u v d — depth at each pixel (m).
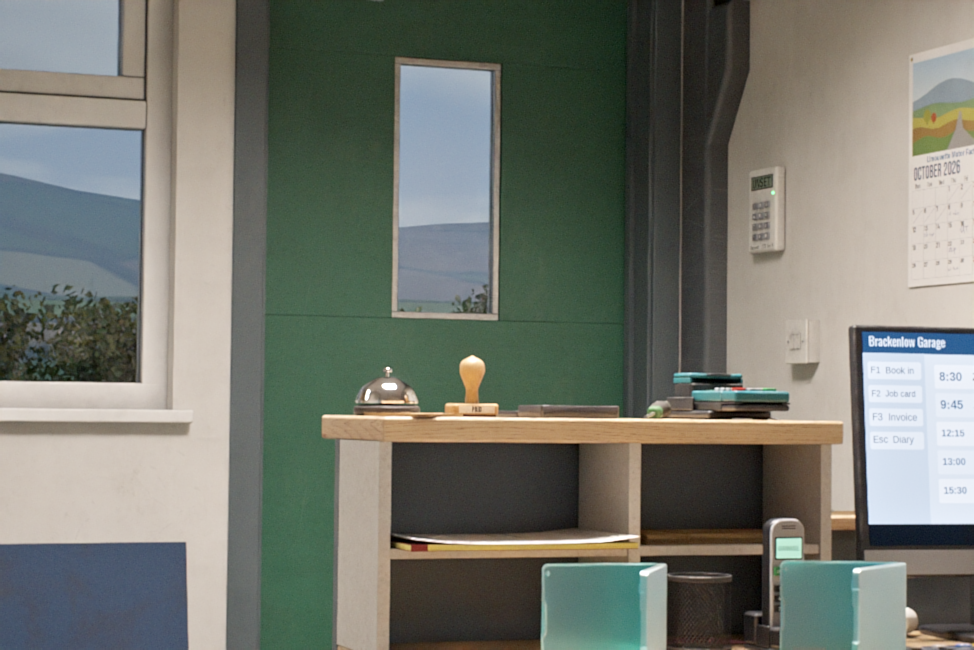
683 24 4.914
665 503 3.064
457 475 2.960
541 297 4.881
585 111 4.931
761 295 4.653
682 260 4.890
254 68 4.558
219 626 4.511
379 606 2.746
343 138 4.735
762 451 3.118
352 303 4.730
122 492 4.451
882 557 2.998
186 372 4.503
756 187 4.631
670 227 4.873
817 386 4.425
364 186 4.747
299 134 4.701
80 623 4.307
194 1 4.533
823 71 4.434
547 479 3.005
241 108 4.546
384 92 4.770
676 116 4.886
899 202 4.156
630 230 4.927
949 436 3.049
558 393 4.888
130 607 4.347
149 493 4.469
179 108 4.515
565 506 3.012
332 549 4.698
